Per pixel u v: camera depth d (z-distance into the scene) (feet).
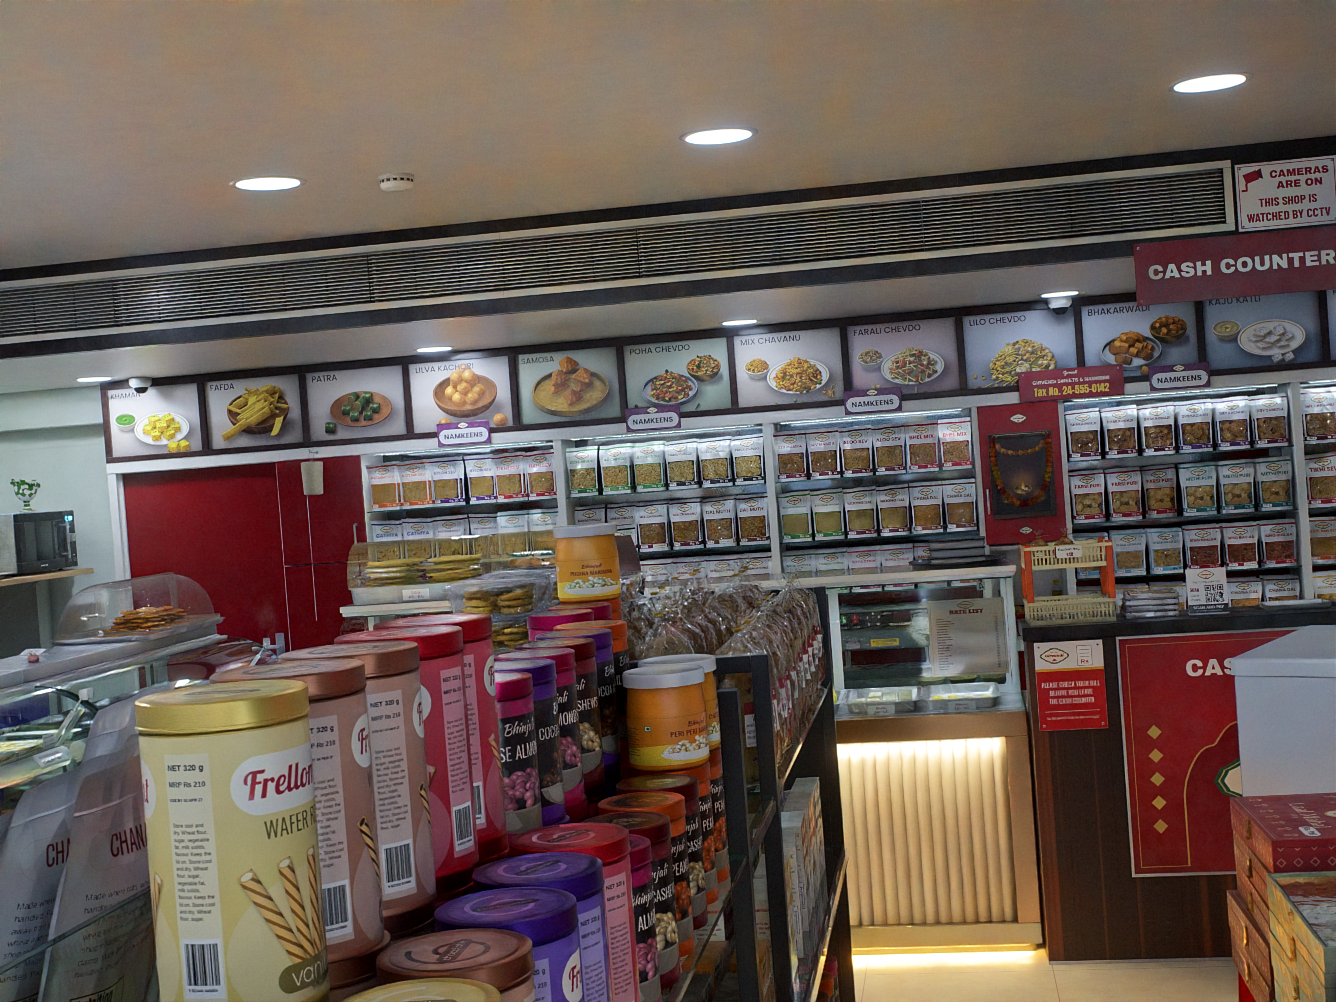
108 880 3.876
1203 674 17.220
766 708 7.759
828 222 18.642
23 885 3.854
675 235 18.893
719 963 7.495
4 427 26.496
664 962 4.980
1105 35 12.561
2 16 10.038
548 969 3.644
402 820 3.768
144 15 10.233
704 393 24.232
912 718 18.124
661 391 24.333
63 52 10.921
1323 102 15.850
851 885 18.396
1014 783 17.969
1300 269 17.816
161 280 19.968
